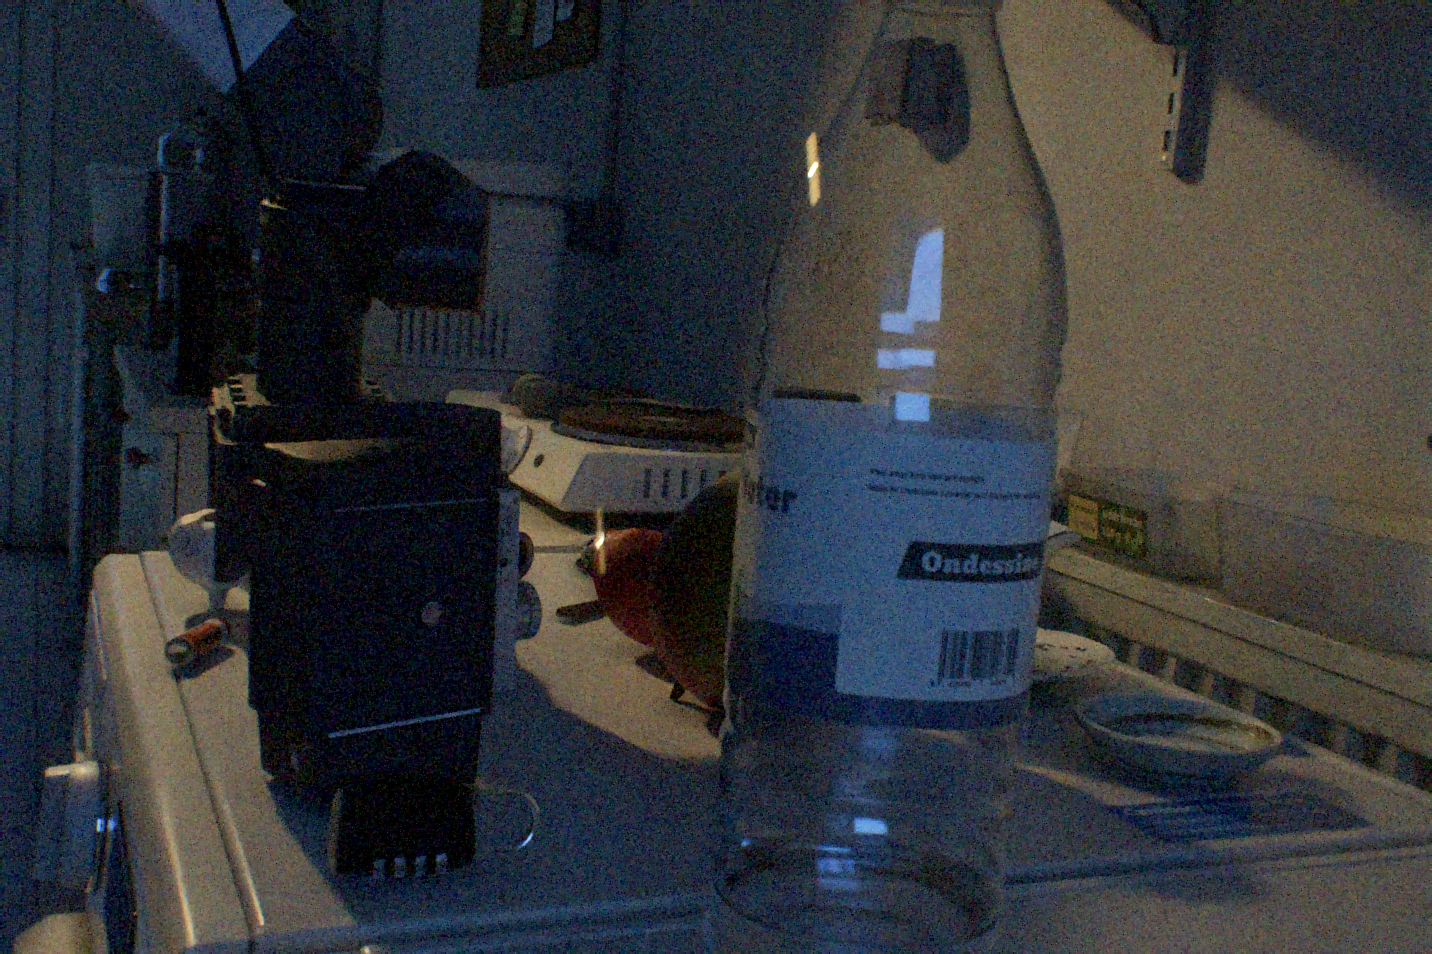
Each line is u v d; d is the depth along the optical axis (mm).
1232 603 884
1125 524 960
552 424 1361
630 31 2093
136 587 940
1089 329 1170
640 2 2060
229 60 817
